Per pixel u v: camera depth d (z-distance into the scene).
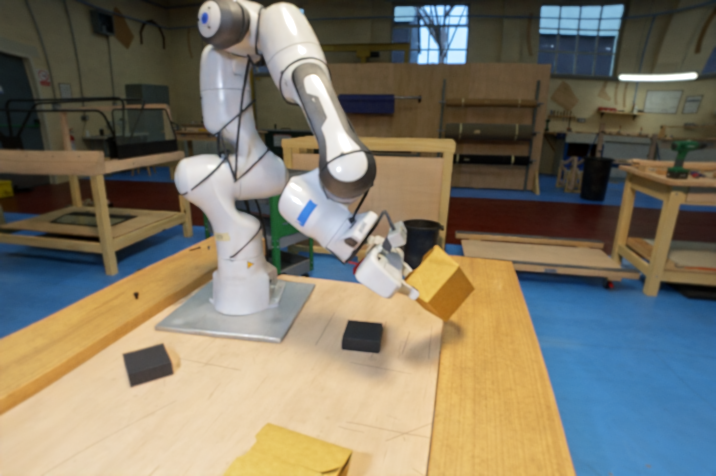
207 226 2.782
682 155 2.346
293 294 1.087
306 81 0.687
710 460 1.360
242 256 0.947
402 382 0.756
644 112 7.709
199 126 9.103
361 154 0.656
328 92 0.683
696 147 2.330
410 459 0.584
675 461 1.330
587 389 1.677
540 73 5.828
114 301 0.996
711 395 1.655
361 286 1.175
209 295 1.078
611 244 3.687
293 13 0.743
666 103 7.585
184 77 9.432
